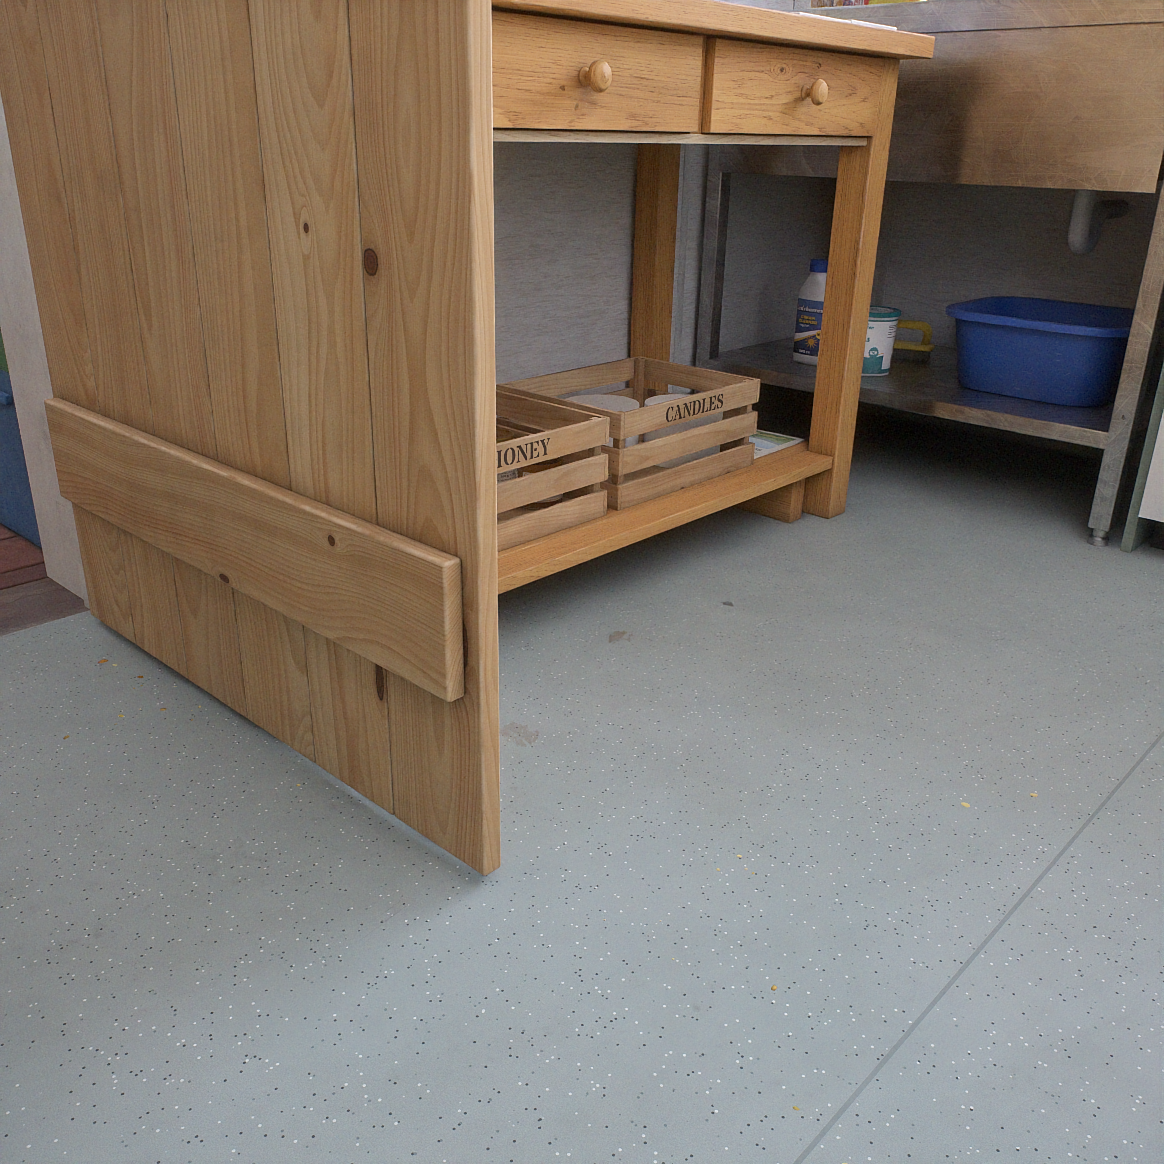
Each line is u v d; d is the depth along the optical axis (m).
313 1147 0.739
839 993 0.882
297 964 0.900
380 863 1.026
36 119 1.196
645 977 0.894
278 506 1.023
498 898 0.982
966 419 1.968
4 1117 0.756
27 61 1.172
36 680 1.347
